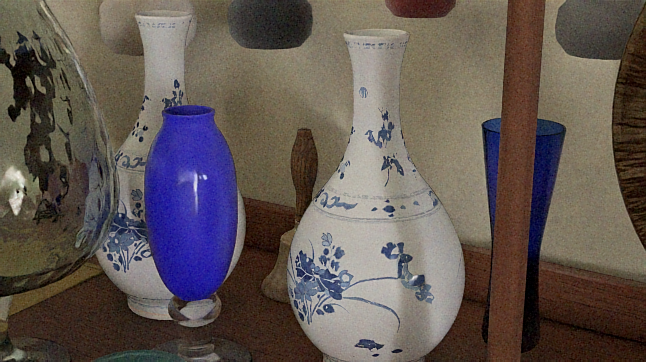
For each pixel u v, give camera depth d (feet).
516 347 1.847
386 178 2.327
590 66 2.713
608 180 2.760
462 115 2.975
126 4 3.216
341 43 3.163
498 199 1.781
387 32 2.393
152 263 2.677
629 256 2.777
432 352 2.642
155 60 2.691
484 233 3.026
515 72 1.697
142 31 2.679
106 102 3.854
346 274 2.280
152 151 2.363
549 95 2.801
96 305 2.941
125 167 2.709
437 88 3.002
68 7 3.852
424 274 2.291
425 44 2.990
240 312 2.894
